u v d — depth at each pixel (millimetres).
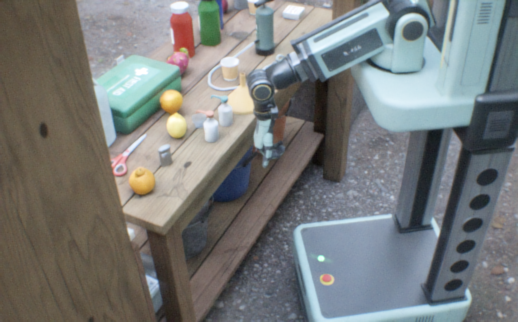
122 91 1817
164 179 1627
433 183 2055
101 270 1275
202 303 2022
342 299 1954
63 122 1031
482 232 1723
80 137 1088
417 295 1957
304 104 3053
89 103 1085
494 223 2566
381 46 1456
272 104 1545
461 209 1641
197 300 2032
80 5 4512
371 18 1425
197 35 2305
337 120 2581
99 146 1151
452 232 1705
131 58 1983
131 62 1961
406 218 2153
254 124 1868
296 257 2171
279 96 2004
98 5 4501
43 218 1049
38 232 1045
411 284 1995
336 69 1484
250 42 2248
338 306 1932
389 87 1430
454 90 1372
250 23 2379
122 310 1406
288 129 2811
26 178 980
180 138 1774
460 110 1401
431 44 1605
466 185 1582
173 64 2010
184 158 1699
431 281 1911
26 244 1023
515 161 2911
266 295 2291
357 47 1449
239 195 2433
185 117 1861
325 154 2731
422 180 2037
